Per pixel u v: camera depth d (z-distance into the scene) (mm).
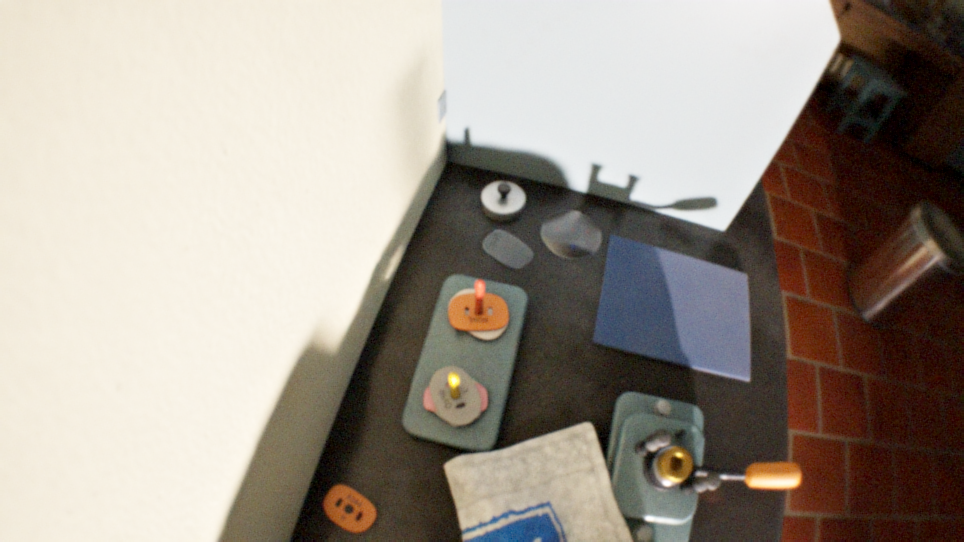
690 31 301
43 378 86
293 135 203
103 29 82
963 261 920
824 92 2294
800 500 980
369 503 307
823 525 928
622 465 311
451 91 425
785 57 284
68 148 84
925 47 1394
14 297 74
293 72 185
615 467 312
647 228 470
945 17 1346
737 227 479
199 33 120
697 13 285
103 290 109
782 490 313
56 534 85
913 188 1831
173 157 129
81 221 95
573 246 446
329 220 269
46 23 63
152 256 130
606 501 296
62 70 74
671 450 293
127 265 118
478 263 437
